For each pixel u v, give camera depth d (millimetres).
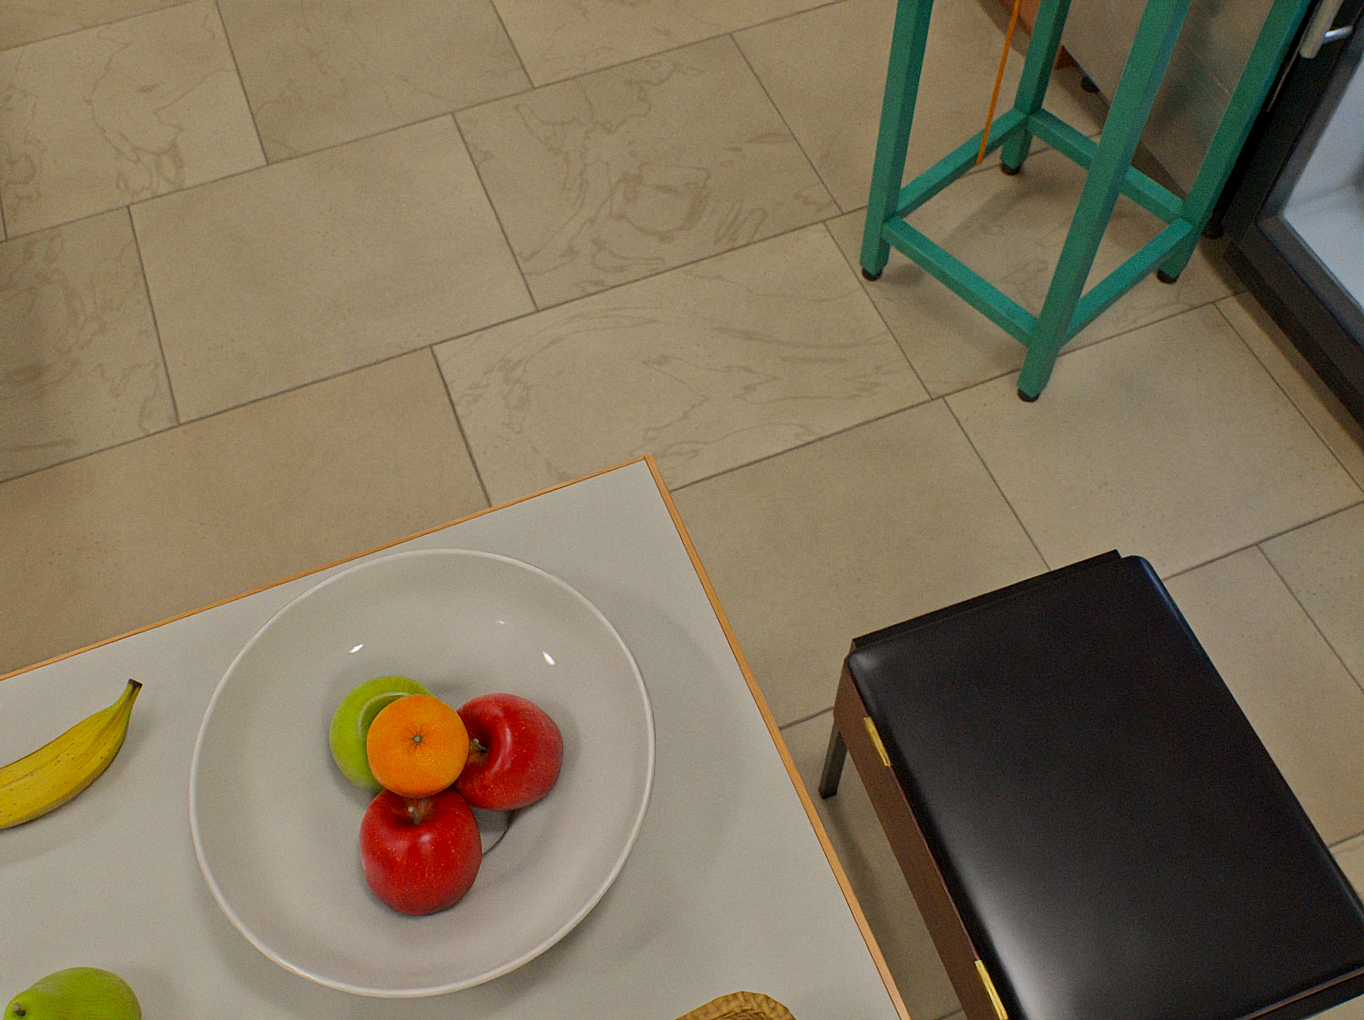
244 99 2308
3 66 2368
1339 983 1075
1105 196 1550
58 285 2091
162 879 840
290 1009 796
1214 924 1078
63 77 2349
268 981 805
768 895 825
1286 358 1958
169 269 2103
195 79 2338
